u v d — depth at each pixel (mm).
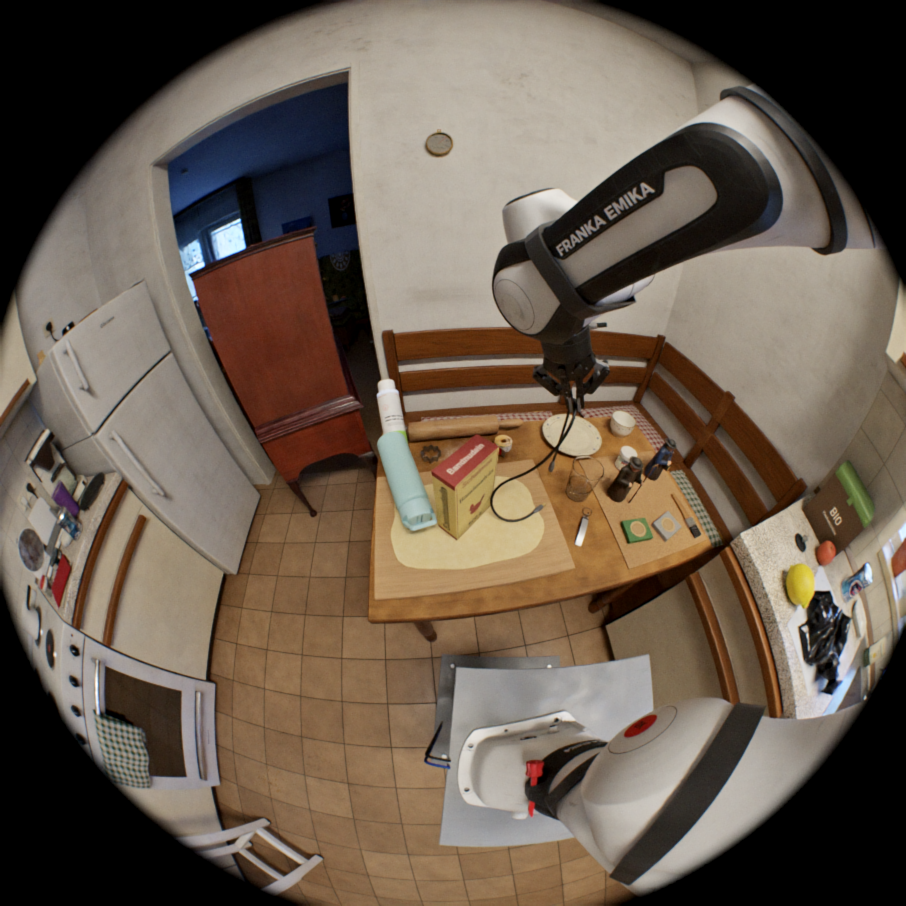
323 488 1642
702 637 473
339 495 1608
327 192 2525
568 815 97
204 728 512
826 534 301
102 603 336
